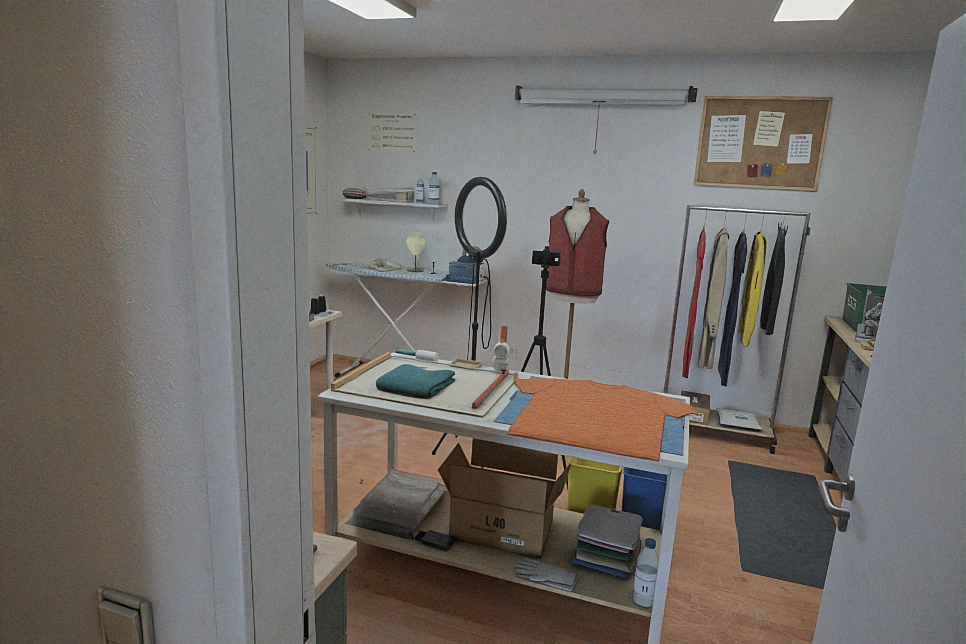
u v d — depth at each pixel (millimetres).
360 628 2313
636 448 2109
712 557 2855
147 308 651
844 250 4039
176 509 700
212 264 591
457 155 4759
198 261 595
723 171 4164
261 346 649
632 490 2854
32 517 790
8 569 831
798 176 4025
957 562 795
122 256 647
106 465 723
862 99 3833
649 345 4584
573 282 4024
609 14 3186
